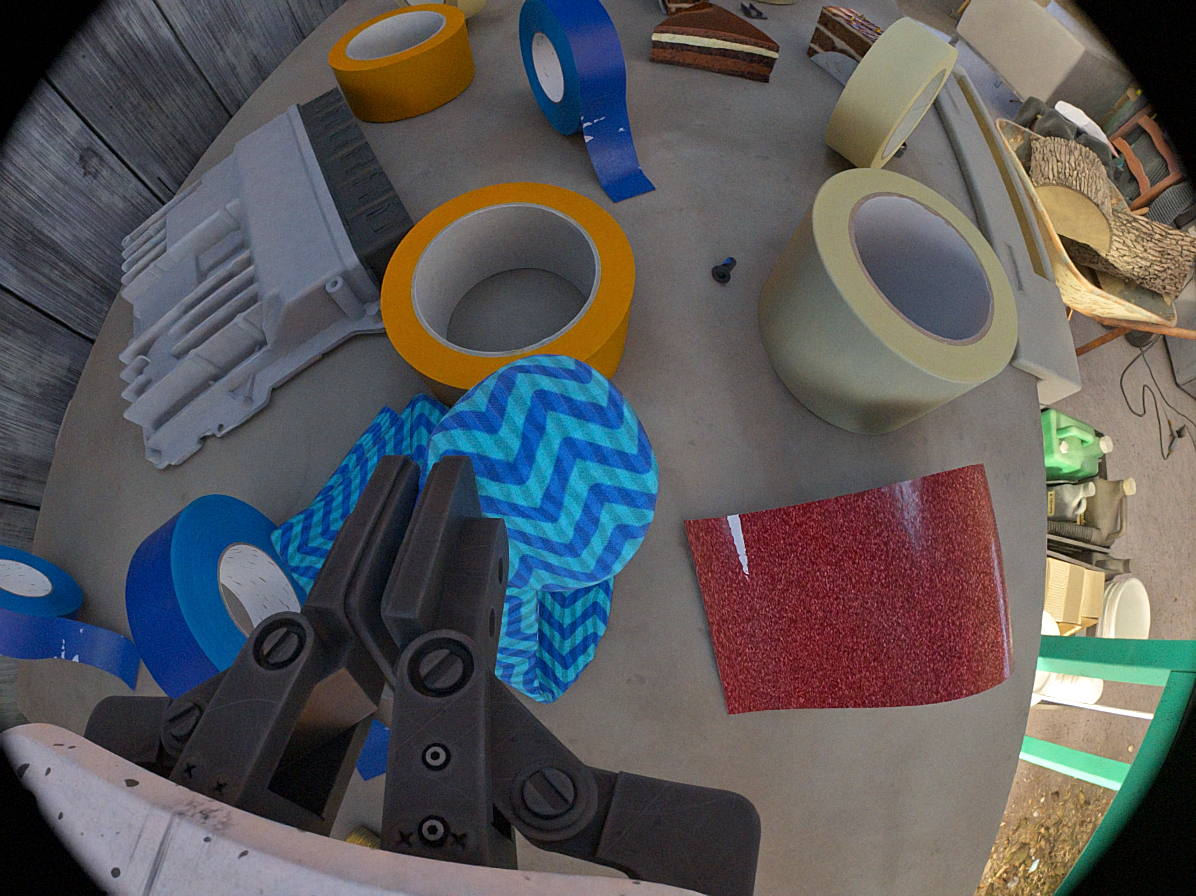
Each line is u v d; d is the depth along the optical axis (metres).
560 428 0.107
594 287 0.182
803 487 0.212
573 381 0.112
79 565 0.196
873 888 0.153
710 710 0.186
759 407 0.223
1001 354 0.151
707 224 0.253
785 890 0.157
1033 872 0.711
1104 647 0.273
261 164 0.223
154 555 0.114
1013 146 0.859
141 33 0.207
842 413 0.205
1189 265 0.560
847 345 0.168
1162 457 1.093
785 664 0.181
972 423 0.221
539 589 0.127
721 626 0.193
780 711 0.185
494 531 0.084
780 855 0.163
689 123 0.279
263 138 0.231
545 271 0.243
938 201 0.173
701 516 0.209
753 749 0.180
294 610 0.172
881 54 0.179
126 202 0.281
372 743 0.179
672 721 0.185
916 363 0.148
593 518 0.112
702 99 0.288
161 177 0.310
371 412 0.222
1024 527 0.204
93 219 0.251
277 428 0.220
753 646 0.189
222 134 0.297
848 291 0.156
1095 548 0.840
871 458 0.216
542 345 0.175
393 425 0.212
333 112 0.233
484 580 0.075
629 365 0.228
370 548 0.071
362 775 0.174
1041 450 0.217
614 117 0.237
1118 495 0.791
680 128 0.278
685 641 0.195
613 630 0.196
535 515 0.108
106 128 0.225
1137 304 0.791
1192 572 0.951
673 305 0.238
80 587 0.192
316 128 0.230
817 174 0.269
